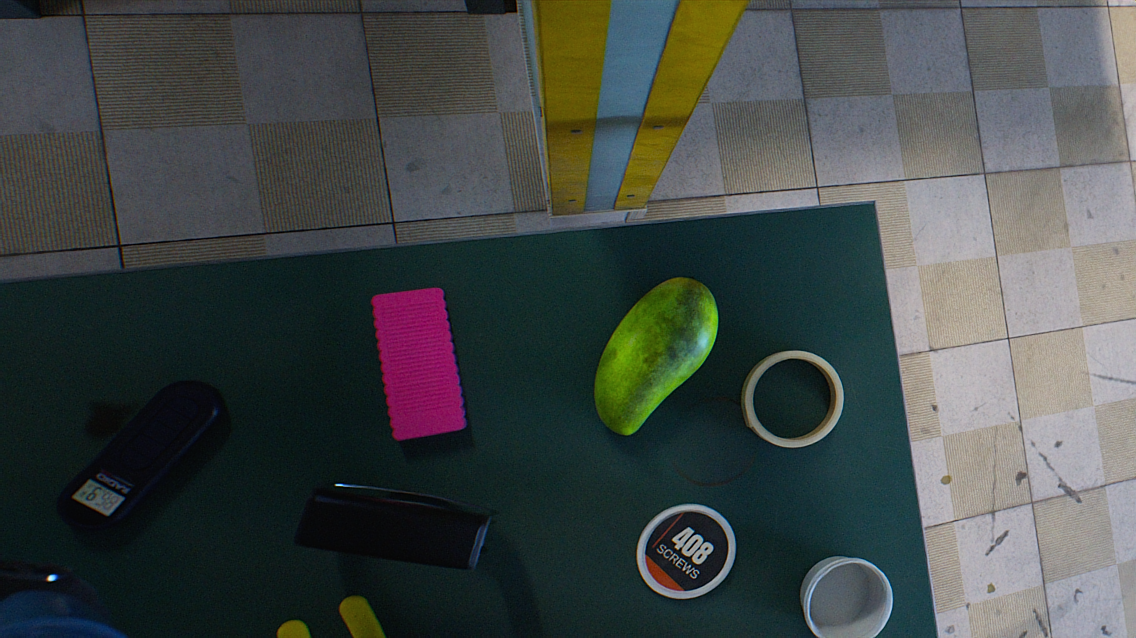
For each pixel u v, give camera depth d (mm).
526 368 930
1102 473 2060
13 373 782
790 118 1828
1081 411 2047
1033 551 1989
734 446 1004
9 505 778
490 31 1633
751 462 1010
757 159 1801
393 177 1568
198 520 826
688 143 1753
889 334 1075
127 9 1442
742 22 1801
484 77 1626
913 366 1904
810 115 1844
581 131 1019
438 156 1594
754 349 1016
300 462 856
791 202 1822
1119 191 2107
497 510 915
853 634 1008
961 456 1935
